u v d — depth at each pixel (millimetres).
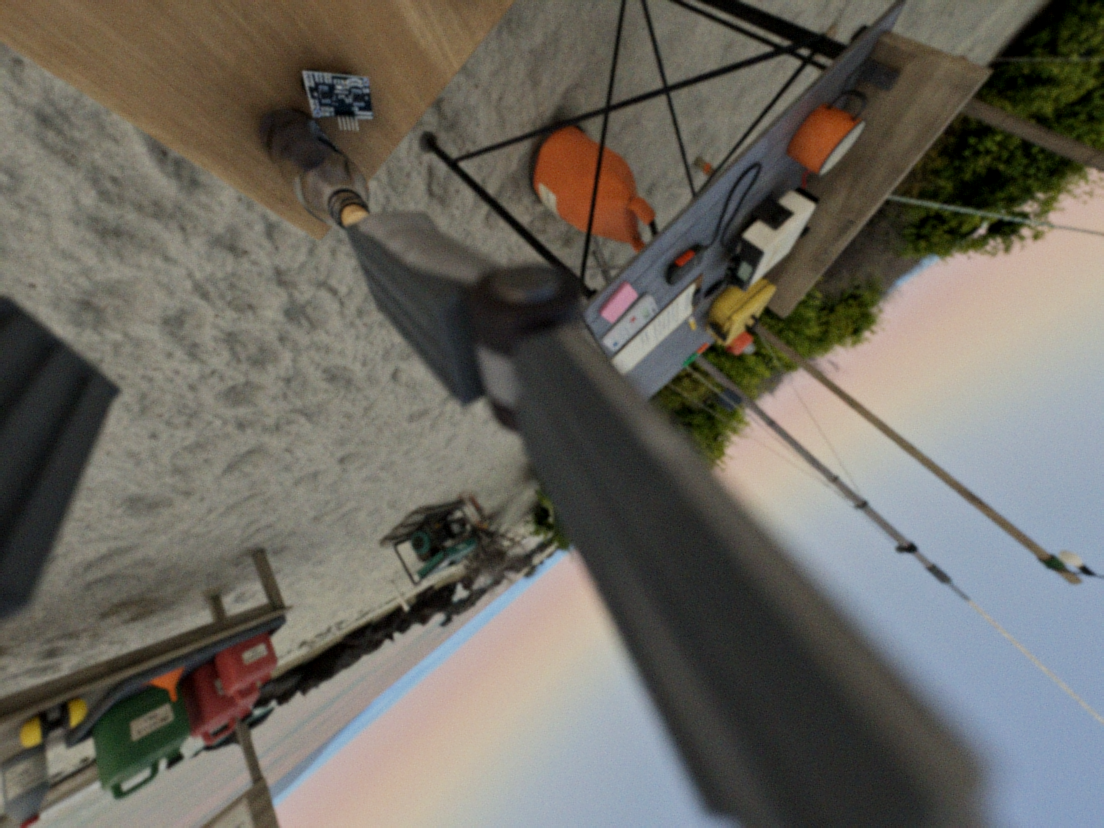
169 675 1423
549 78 1003
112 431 984
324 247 968
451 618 31221
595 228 1126
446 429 2262
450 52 234
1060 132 4348
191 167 699
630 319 766
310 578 2731
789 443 2327
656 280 736
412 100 241
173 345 917
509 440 3225
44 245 657
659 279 742
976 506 1460
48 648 1485
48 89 543
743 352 3830
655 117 1366
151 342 881
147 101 174
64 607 1367
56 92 549
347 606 4103
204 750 7242
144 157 652
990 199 4989
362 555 3084
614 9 972
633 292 684
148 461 1122
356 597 4050
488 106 958
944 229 5804
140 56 164
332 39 197
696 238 702
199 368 1003
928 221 5614
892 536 2080
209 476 1326
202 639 1487
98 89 163
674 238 642
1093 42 3351
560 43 951
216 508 1481
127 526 1263
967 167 4792
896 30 2013
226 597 2119
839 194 803
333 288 1073
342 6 190
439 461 2582
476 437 2678
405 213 53
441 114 901
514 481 4635
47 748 1317
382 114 237
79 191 635
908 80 567
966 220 5311
